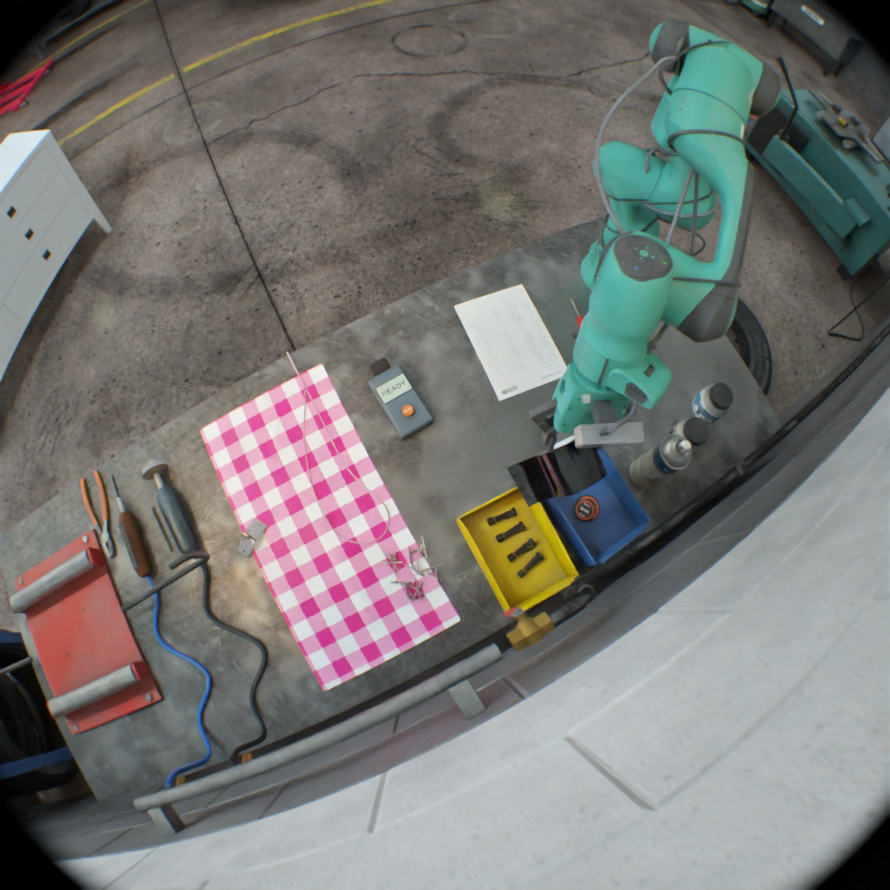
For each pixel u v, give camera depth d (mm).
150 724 856
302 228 2224
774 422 1116
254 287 2125
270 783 726
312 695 908
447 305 1155
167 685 887
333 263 2171
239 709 887
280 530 997
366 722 631
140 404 1951
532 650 860
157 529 982
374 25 2825
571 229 1239
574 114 2562
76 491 991
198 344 2038
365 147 2395
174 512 952
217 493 1012
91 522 974
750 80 480
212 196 2283
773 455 1168
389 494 1029
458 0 2999
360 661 933
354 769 628
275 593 961
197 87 2597
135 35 2957
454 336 1134
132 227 2226
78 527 968
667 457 895
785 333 2202
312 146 2393
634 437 659
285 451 1042
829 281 2344
